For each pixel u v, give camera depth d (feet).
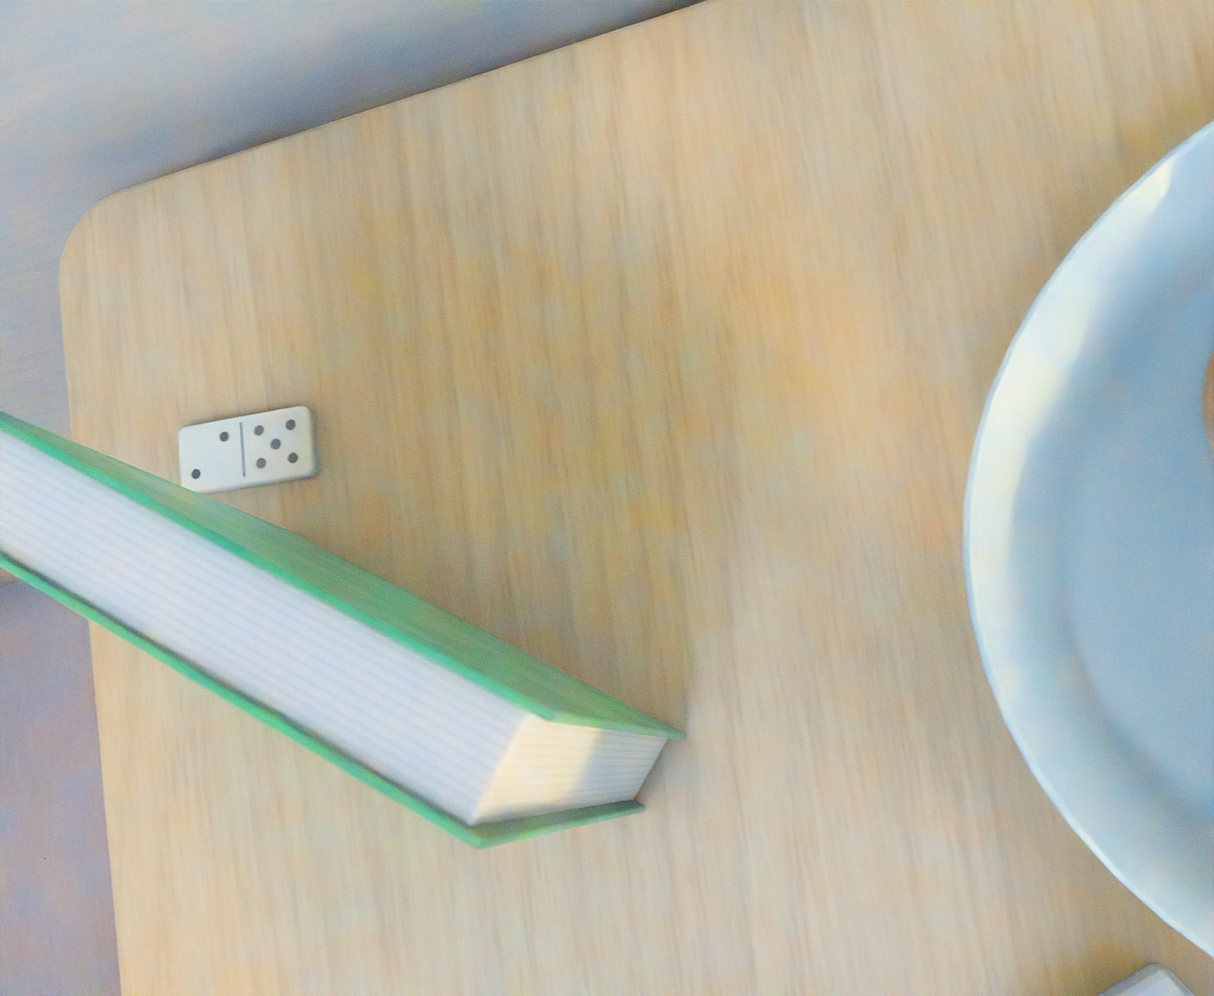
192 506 1.027
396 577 1.502
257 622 0.844
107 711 1.651
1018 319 1.256
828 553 1.310
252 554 0.839
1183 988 1.120
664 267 1.402
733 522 1.351
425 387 1.506
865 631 1.290
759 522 1.340
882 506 1.292
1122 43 1.238
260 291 1.608
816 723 1.301
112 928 4.303
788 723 1.312
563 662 1.413
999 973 1.217
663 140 1.414
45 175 1.806
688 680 1.357
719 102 1.392
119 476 0.944
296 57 1.578
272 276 1.603
